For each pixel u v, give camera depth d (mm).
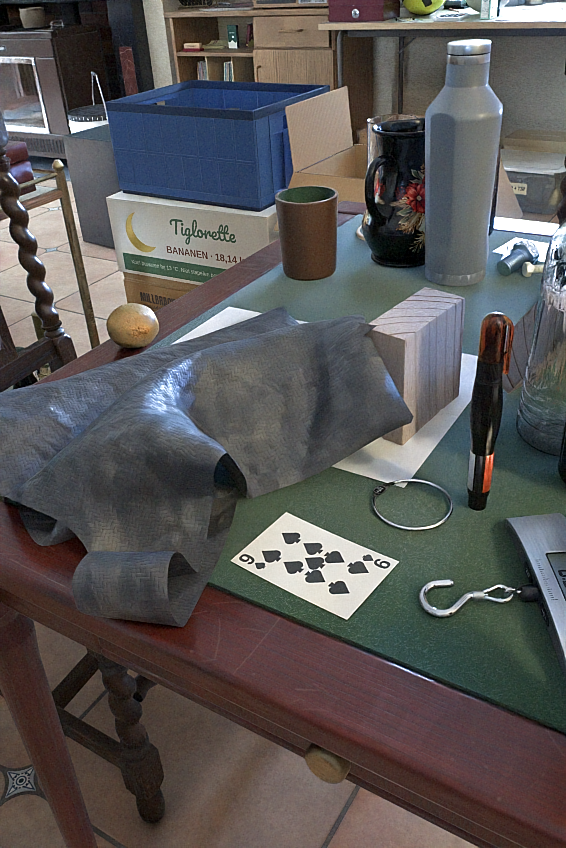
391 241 866
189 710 1265
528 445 576
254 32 3804
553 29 2875
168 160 1964
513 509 514
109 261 3125
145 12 4131
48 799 789
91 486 490
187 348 685
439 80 3864
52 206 3864
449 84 751
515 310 777
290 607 451
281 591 463
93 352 755
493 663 408
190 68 4217
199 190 1954
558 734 370
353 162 2057
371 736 375
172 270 2091
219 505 536
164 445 471
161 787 1152
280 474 546
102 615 437
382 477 552
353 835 1073
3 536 522
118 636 453
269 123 1820
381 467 562
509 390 636
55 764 758
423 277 866
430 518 511
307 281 877
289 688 402
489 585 456
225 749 1200
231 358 573
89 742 1088
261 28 3753
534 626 428
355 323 563
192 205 1972
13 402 600
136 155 2017
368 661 414
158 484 489
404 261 891
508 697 390
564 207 1367
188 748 1205
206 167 1907
